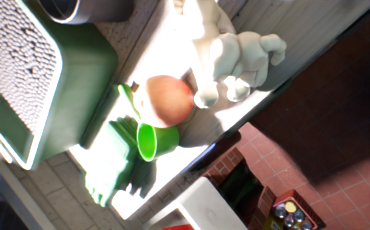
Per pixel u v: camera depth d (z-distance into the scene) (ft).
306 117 3.685
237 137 4.390
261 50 0.605
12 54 1.242
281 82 0.817
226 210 3.052
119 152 1.111
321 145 3.726
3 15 1.134
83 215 2.752
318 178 3.935
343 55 3.180
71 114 1.177
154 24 0.972
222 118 0.975
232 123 0.961
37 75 1.168
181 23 0.914
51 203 2.595
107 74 1.125
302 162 3.969
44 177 2.698
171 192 3.903
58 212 2.592
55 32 0.869
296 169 4.062
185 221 3.522
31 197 2.434
